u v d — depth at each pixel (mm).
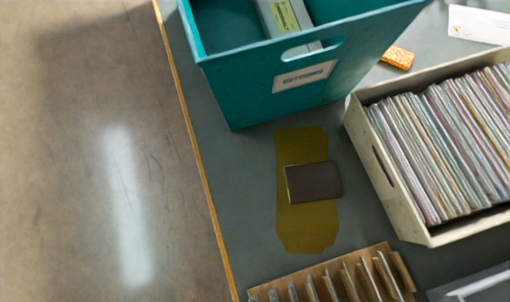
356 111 551
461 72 607
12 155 1469
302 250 557
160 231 1342
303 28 682
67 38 1718
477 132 533
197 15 748
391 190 521
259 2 710
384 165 513
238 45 717
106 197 1396
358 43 447
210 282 1268
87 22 1759
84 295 1252
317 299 504
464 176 513
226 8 757
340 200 591
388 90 575
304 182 583
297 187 579
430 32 737
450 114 544
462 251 558
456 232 470
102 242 1326
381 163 551
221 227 572
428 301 529
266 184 602
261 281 539
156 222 1356
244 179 605
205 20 743
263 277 541
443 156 517
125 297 1249
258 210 583
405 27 448
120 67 1651
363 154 592
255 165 616
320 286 527
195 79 690
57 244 1323
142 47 1699
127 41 1713
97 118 1541
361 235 567
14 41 1709
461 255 556
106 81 1619
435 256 555
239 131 643
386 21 413
